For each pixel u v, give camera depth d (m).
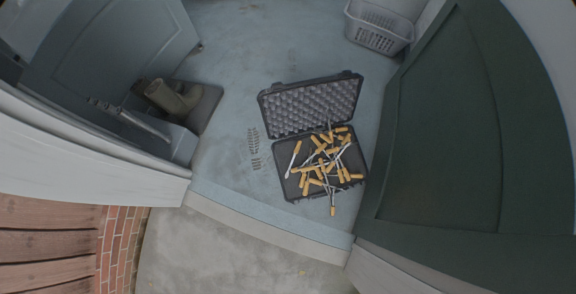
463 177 0.338
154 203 0.780
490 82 0.252
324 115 0.911
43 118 0.168
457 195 0.345
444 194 0.398
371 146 1.091
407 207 0.570
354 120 1.122
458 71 0.392
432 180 0.472
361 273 0.751
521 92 0.147
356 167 0.947
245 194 1.049
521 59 0.124
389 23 1.131
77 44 0.379
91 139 0.358
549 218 0.073
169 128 0.919
